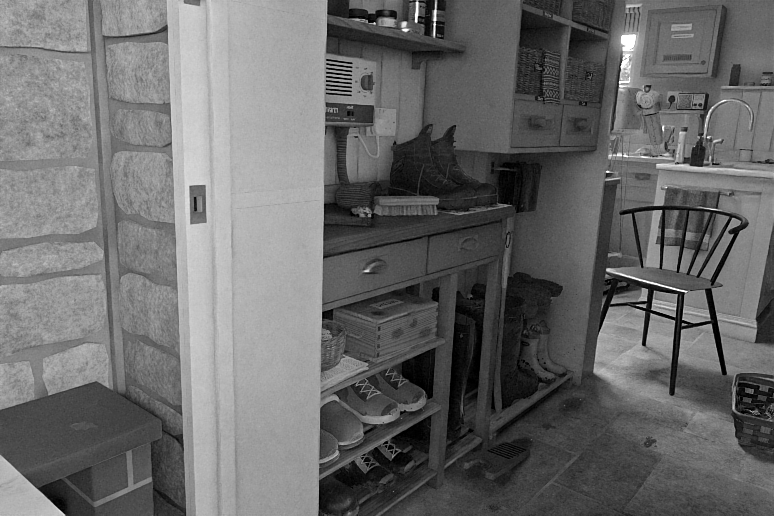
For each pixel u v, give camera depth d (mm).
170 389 1104
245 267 1083
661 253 3021
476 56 1942
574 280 2641
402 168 1861
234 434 1116
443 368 1807
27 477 881
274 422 1206
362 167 1920
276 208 1114
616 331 3448
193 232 988
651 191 4290
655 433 2309
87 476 984
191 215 979
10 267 1038
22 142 1017
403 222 1538
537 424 2340
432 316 1732
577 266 2623
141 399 1184
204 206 995
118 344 1206
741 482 2009
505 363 2241
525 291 2479
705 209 2945
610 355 3081
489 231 1863
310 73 1120
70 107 1063
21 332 1067
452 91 2017
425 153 1826
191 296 1007
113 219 1153
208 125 975
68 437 971
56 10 1017
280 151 1098
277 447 1225
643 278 2759
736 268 3380
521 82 1958
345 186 1673
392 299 1746
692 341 3337
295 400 1242
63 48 1042
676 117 4712
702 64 4378
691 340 3352
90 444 954
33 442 953
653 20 4565
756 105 4319
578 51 2458
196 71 942
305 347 1237
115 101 1090
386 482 1738
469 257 1798
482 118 1962
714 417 2460
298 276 1187
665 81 4723
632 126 3958
